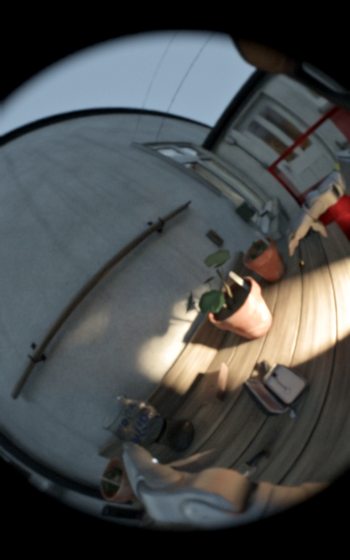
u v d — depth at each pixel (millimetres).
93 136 695
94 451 165
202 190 851
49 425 143
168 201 680
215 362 449
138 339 428
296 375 165
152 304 486
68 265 398
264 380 222
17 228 303
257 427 142
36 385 201
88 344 355
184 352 445
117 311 431
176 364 420
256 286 342
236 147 1237
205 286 595
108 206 532
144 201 619
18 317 250
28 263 317
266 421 142
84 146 604
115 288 451
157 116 2004
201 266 619
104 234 489
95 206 506
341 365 100
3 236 255
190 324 516
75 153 548
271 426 124
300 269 381
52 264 369
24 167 326
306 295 298
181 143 1276
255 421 159
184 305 531
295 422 95
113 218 525
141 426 181
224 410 245
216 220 778
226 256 344
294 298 339
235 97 517
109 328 402
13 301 252
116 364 370
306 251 393
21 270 295
